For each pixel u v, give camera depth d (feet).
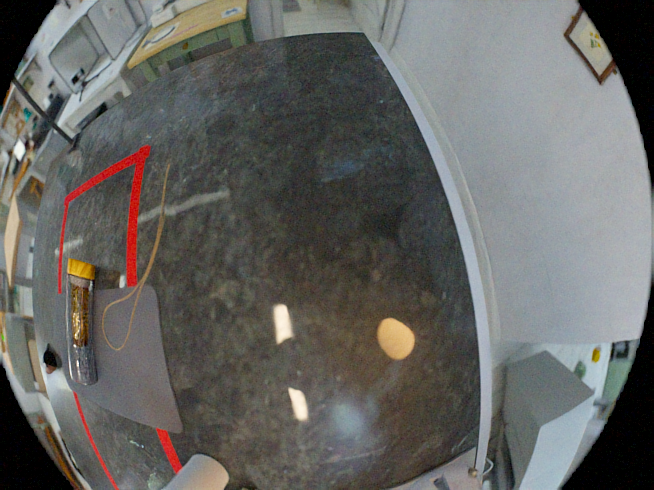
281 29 3.917
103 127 1.250
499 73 1.986
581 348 2.862
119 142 1.186
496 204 2.897
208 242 1.008
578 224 1.267
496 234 2.993
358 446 0.773
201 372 0.851
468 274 0.999
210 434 0.761
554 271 1.733
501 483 1.337
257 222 1.037
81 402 0.647
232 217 1.041
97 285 0.917
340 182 1.094
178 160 1.125
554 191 1.634
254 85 1.272
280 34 4.048
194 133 1.173
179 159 1.126
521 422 1.670
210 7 2.145
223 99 1.243
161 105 1.258
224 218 1.039
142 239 1.002
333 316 0.939
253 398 0.833
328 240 1.022
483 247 3.343
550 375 1.742
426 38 3.305
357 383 0.863
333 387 0.858
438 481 0.610
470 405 0.803
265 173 1.101
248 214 1.046
